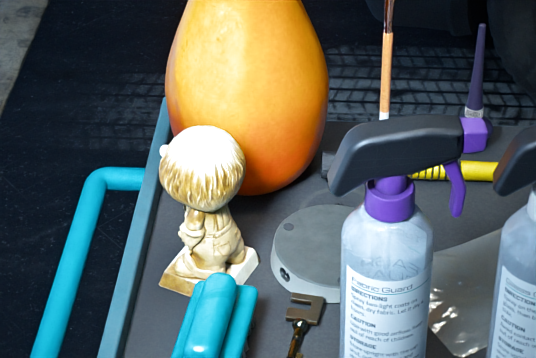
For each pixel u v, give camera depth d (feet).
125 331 3.098
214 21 3.201
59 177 8.218
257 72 3.222
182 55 3.298
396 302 2.654
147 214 3.392
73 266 3.487
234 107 3.253
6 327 7.134
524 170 2.492
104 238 7.727
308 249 3.271
